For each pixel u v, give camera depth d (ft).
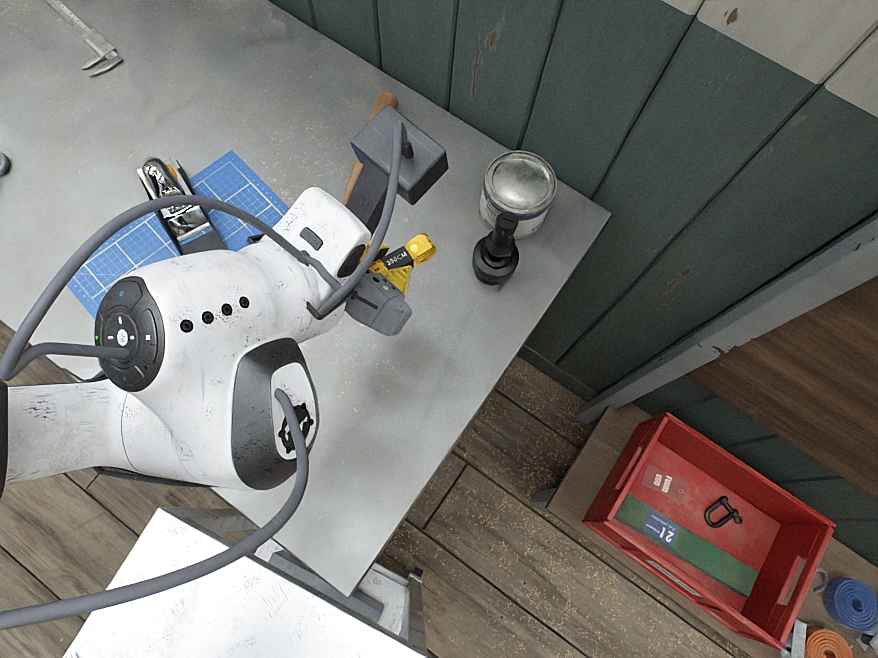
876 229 1.903
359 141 1.493
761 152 2.134
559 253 2.737
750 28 1.791
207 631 2.174
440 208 2.785
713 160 2.286
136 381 1.133
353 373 2.497
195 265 1.216
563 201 2.832
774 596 3.875
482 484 5.157
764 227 2.404
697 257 2.817
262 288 1.302
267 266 1.372
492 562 4.947
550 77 2.457
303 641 2.178
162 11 3.099
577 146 2.700
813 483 3.994
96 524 4.895
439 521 5.036
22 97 2.877
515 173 2.580
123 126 2.850
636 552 3.889
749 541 4.266
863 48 1.651
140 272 1.163
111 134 2.832
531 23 2.288
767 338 2.865
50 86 2.906
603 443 4.479
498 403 5.407
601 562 4.990
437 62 2.826
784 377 3.045
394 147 1.287
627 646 4.785
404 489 2.348
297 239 1.478
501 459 5.238
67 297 2.547
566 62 2.339
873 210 2.037
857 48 1.671
